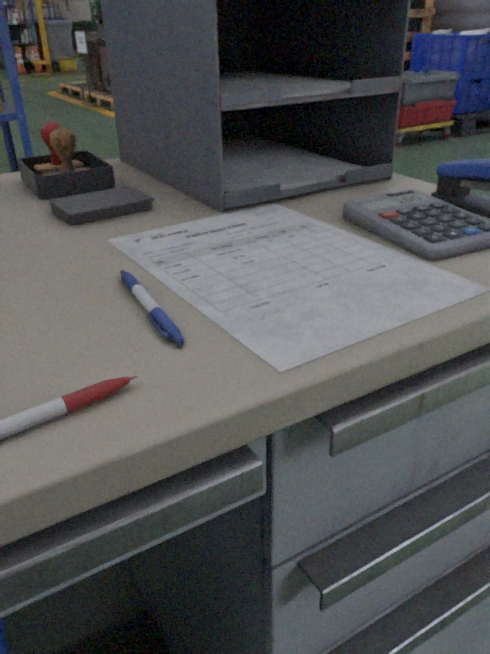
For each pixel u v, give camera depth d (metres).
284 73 0.894
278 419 0.346
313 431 0.408
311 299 0.446
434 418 0.487
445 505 0.516
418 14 5.179
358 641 0.572
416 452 0.495
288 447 0.400
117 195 0.667
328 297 0.449
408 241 0.528
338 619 0.545
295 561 0.465
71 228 0.611
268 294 0.456
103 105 6.881
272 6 0.875
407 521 0.501
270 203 0.676
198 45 0.591
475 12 5.926
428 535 0.496
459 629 0.731
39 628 1.001
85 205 0.634
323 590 0.443
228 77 0.832
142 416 0.321
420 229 0.536
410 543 0.484
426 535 0.494
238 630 0.579
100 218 0.632
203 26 0.573
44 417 0.313
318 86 0.707
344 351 0.378
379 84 0.687
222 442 0.329
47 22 11.137
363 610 0.566
